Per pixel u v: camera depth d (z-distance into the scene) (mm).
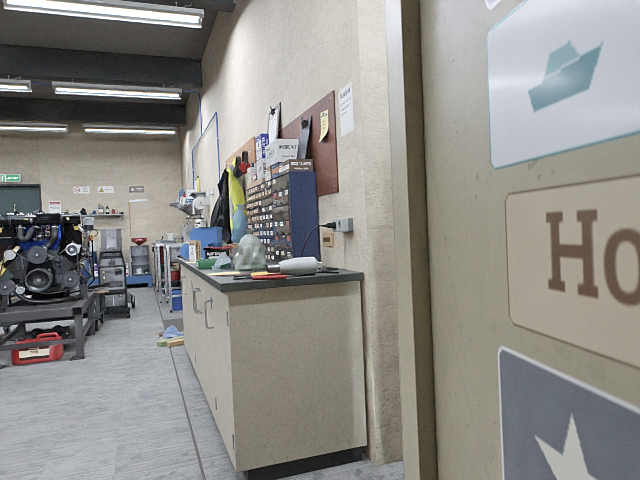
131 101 8772
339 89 2319
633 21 240
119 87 6487
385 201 2146
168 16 4358
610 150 259
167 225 10753
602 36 261
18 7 4037
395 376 2166
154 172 10659
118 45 6189
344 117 2278
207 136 6631
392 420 2162
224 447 2387
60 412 2977
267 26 3474
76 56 6342
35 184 9908
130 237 10503
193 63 6828
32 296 4741
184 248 3891
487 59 383
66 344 4688
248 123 4207
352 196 2237
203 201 6716
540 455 336
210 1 4367
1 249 4445
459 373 465
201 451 2355
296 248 2619
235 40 4552
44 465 2290
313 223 2650
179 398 3126
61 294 4816
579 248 286
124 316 6429
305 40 2736
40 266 4480
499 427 392
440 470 526
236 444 1994
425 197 530
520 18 336
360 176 2147
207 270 2654
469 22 412
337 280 2116
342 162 2327
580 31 277
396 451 2169
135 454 2357
